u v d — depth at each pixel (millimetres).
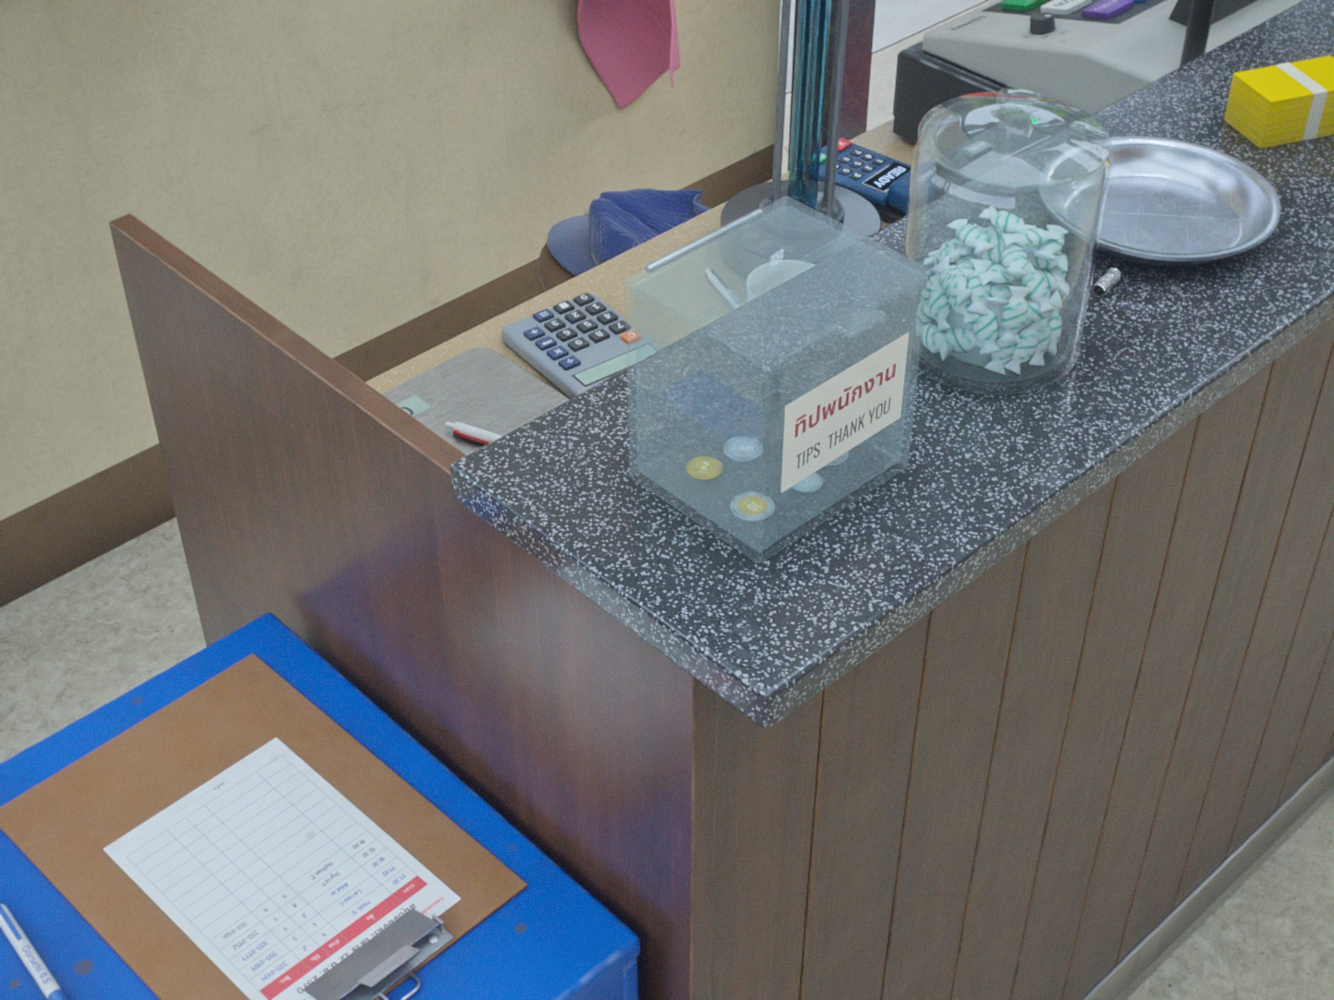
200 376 1365
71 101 2234
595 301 1715
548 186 2901
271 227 2548
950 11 4008
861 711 1207
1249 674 1779
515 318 1726
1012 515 1052
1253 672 1785
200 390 1377
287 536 1380
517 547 1106
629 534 1041
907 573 1014
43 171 2253
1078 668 1450
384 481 1205
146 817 1277
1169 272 1251
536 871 1243
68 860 1248
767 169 3277
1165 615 1530
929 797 1359
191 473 1474
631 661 1064
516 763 1253
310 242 2611
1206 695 1714
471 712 1271
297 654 1407
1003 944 1644
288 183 2532
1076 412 1128
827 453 1012
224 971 1176
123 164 2329
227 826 1270
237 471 1396
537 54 2746
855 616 987
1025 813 1520
